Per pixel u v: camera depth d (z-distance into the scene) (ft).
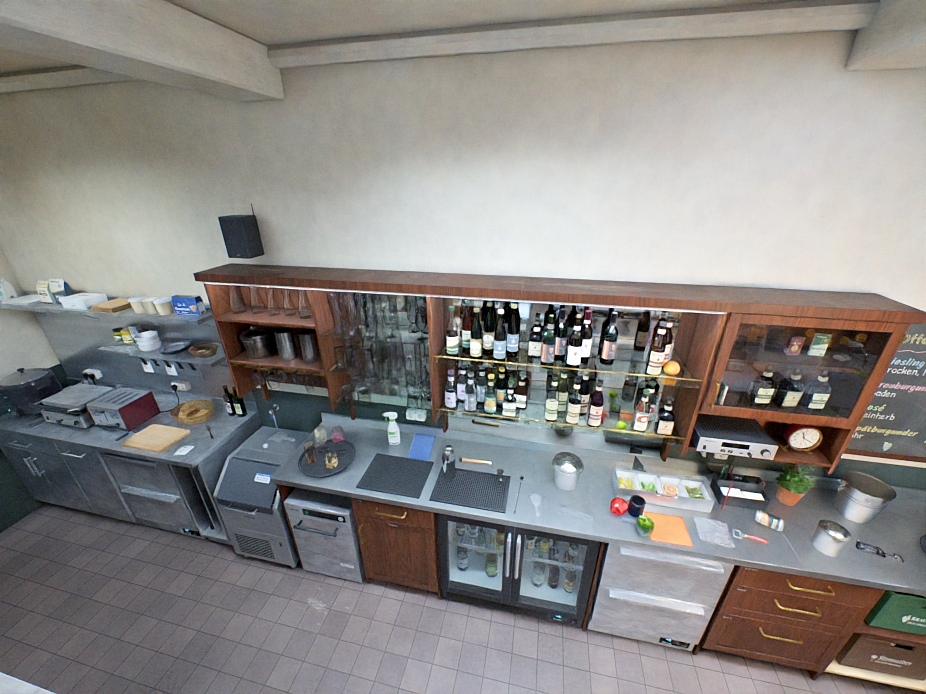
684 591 6.418
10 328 9.574
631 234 6.103
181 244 8.073
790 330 6.144
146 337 8.575
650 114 5.396
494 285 6.188
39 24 3.267
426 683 6.781
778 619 6.228
